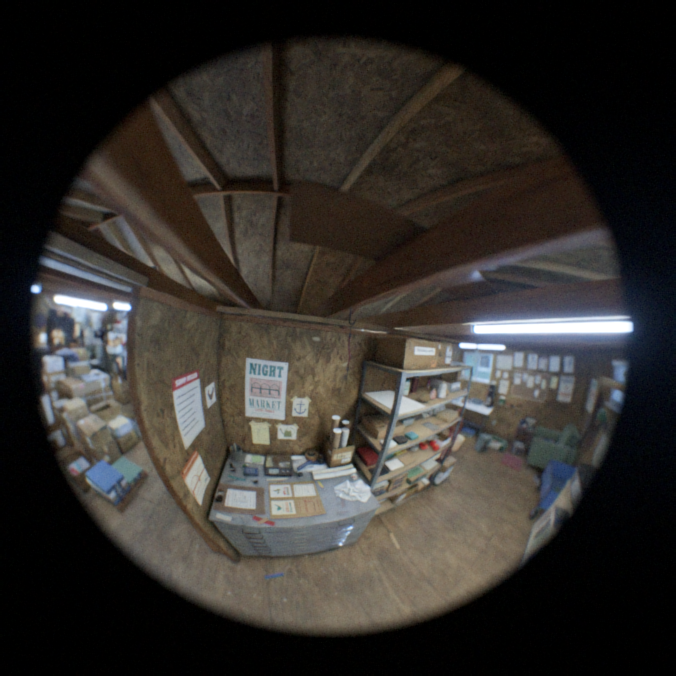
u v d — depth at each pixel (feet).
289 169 2.531
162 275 1.738
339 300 2.822
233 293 2.150
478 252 0.523
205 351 2.316
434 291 8.474
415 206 2.914
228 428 2.975
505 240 0.338
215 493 1.470
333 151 1.782
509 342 3.744
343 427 3.579
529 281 2.510
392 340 3.259
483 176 0.849
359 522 1.635
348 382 3.948
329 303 3.459
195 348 1.933
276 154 1.678
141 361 0.731
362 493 2.174
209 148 1.012
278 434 3.373
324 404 3.755
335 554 1.316
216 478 1.779
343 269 7.522
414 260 1.072
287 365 3.487
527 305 0.919
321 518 1.489
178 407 1.303
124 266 0.690
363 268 7.414
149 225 0.298
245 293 2.865
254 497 1.687
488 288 1.410
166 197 0.307
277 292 9.152
